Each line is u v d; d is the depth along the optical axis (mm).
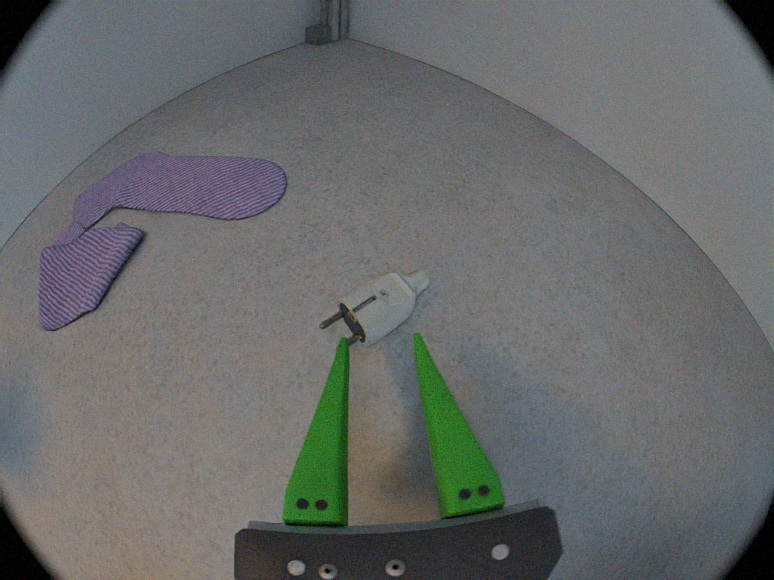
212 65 391
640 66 257
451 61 450
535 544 75
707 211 305
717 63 159
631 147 350
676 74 223
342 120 355
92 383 176
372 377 213
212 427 182
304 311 231
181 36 305
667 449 195
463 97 423
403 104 389
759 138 166
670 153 306
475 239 282
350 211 282
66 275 200
